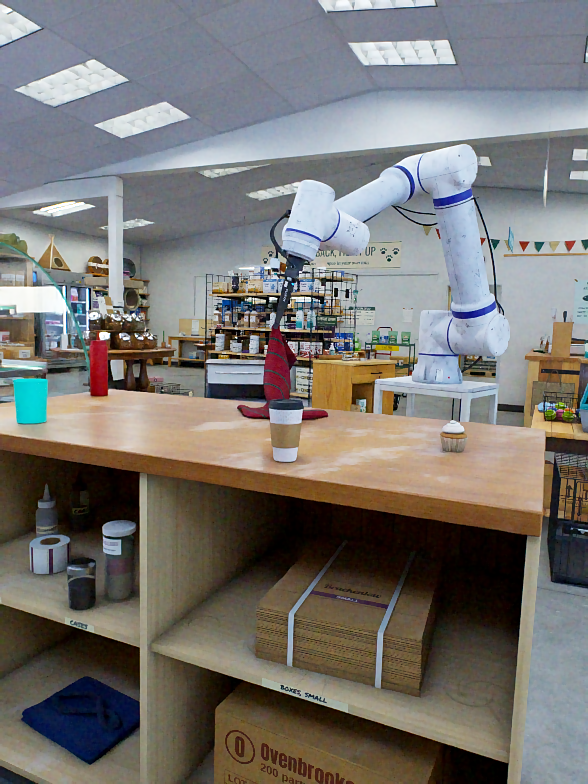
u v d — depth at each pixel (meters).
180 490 1.193
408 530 1.596
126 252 14.624
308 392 4.884
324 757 1.078
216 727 1.191
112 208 9.125
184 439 1.199
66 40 5.574
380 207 1.869
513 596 1.384
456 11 5.120
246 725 1.155
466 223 1.930
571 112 6.382
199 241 14.363
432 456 1.110
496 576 1.494
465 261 1.982
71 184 9.414
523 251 11.322
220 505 1.349
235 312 5.880
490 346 2.061
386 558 1.329
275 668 1.065
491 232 11.573
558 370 5.449
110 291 9.294
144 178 9.820
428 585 1.195
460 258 1.982
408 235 12.250
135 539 1.672
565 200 10.983
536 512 0.791
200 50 5.973
